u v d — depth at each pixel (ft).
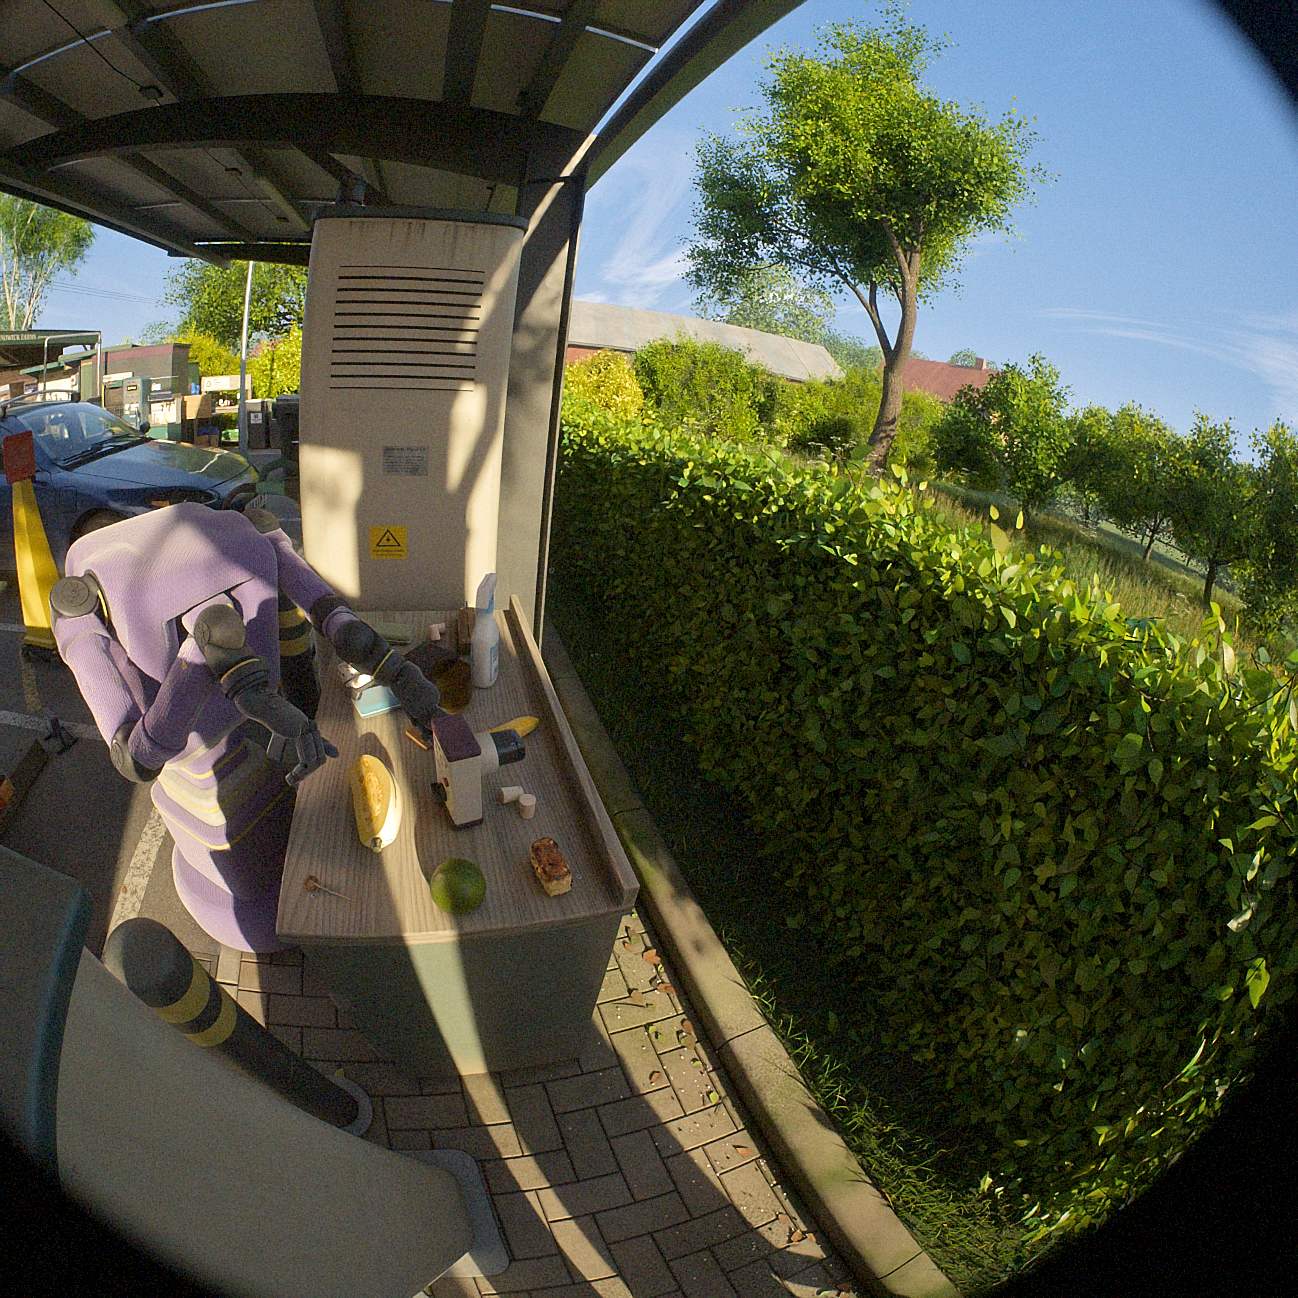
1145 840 1.361
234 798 3.113
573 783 2.545
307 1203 0.261
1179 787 1.269
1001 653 2.706
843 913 3.468
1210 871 0.907
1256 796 0.768
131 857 3.331
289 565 3.236
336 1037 2.539
